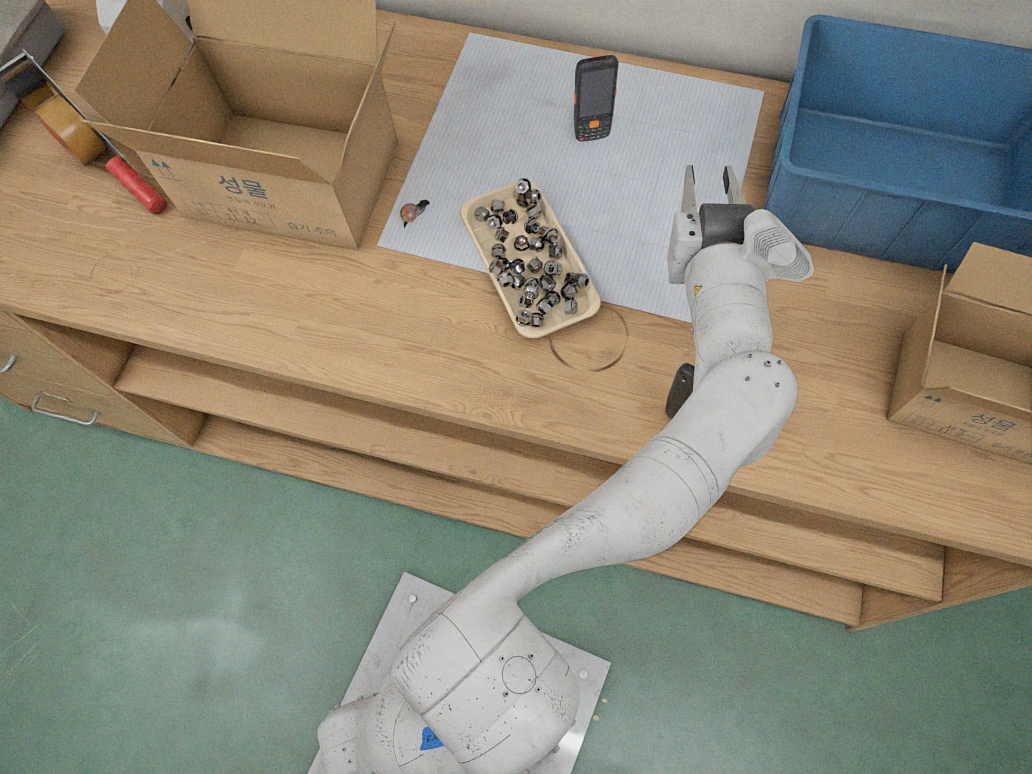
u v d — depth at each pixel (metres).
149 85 1.101
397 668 0.468
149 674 1.788
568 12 1.317
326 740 0.805
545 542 0.512
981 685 1.720
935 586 1.352
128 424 1.855
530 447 1.476
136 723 1.748
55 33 1.369
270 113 1.281
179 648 1.808
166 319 1.162
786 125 1.052
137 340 1.161
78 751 1.729
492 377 1.107
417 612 1.809
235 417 1.520
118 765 1.715
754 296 0.685
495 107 1.299
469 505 1.827
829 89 1.223
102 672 1.793
